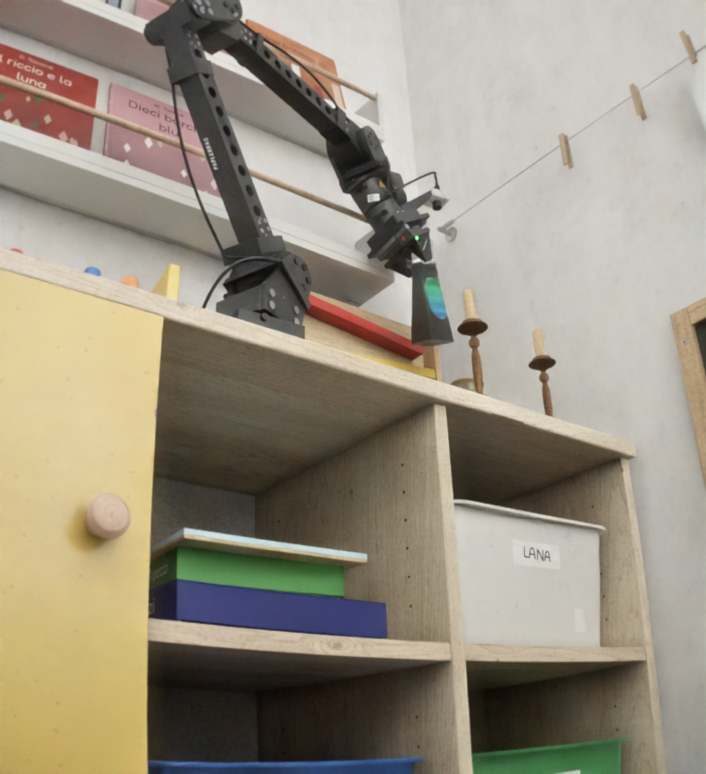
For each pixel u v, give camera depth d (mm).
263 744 1038
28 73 1200
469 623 894
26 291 643
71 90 1243
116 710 566
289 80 1188
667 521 1091
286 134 1533
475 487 1206
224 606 723
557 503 1196
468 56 1713
